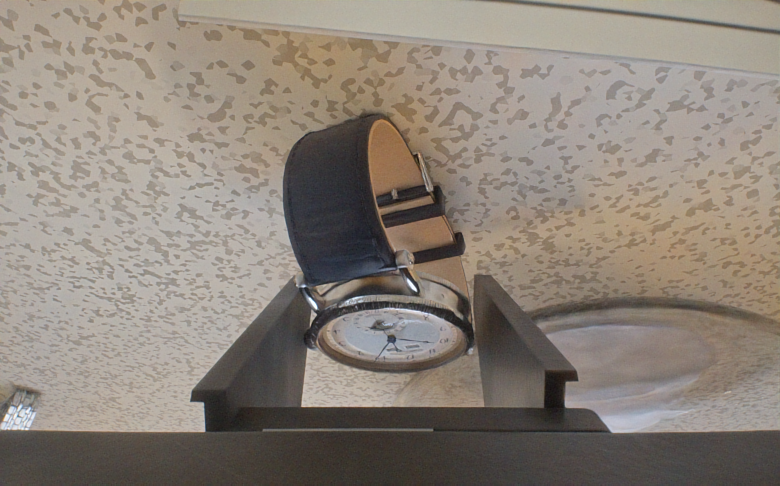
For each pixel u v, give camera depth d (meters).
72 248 0.197
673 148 0.149
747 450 0.064
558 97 0.137
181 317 0.237
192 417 0.343
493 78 0.133
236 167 0.161
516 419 0.081
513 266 0.197
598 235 0.181
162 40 0.128
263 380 0.100
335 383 0.292
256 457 0.064
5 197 0.175
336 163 0.118
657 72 0.130
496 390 0.123
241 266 0.203
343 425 0.079
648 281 0.202
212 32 0.125
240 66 0.133
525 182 0.162
